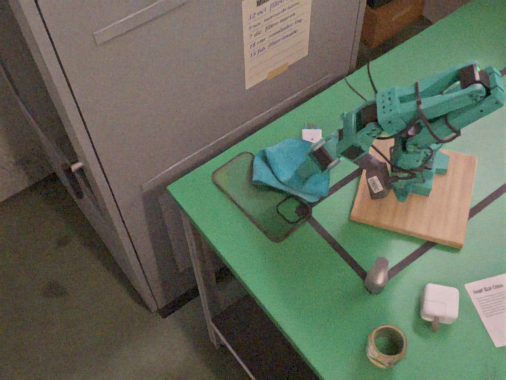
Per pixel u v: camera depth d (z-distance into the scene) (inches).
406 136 31.93
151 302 58.86
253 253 35.01
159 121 40.58
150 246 51.30
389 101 30.57
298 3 40.92
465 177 36.81
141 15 33.17
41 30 30.08
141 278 54.24
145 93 37.85
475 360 31.25
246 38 40.12
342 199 36.85
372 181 32.72
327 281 33.91
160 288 57.96
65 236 69.29
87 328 63.17
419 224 35.12
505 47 43.49
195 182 37.85
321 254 34.85
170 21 34.94
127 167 41.90
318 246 35.14
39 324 63.56
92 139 37.79
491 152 38.45
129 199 44.68
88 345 62.16
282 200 36.29
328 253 34.87
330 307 33.07
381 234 35.45
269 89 45.94
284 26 41.72
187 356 61.23
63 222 70.32
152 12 33.50
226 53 39.96
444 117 30.35
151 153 42.47
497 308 32.72
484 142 38.90
